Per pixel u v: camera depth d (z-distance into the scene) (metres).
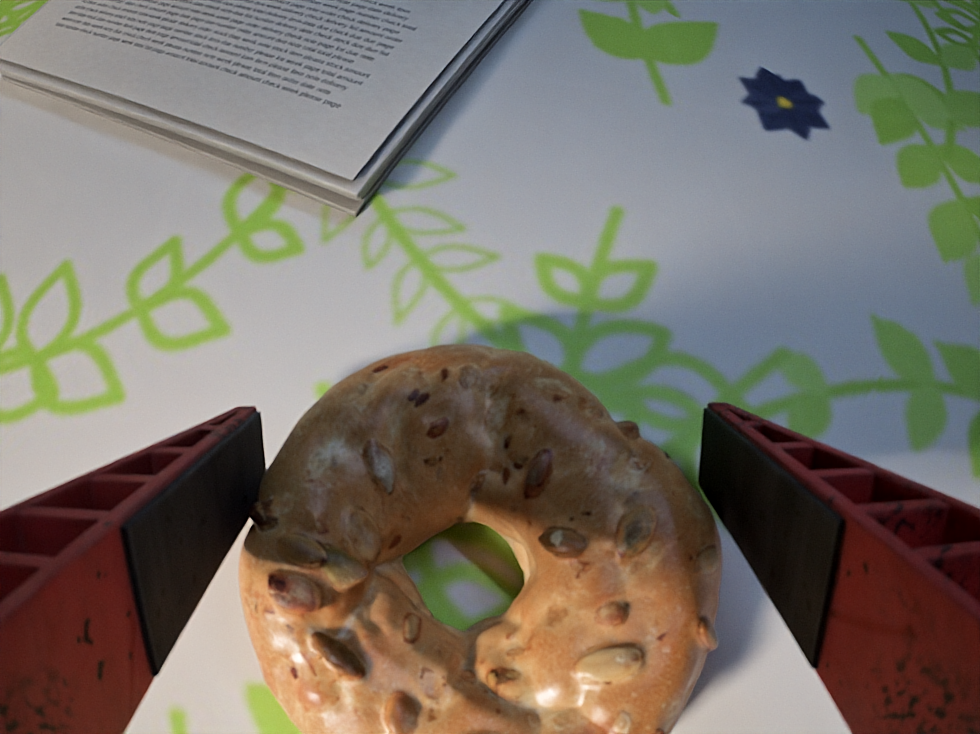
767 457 0.112
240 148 0.181
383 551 0.132
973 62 0.225
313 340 0.169
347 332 0.170
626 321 0.172
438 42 0.197
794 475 0.102
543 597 0.124
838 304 0.176
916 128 0.206
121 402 0.161
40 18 0.210
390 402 0.134
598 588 0.120
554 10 0.223
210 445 0.117
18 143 0.199
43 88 0.207
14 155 0.196
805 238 0.184
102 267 0.177
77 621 0.071
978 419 0.163
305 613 0.115
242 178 0.190
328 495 0.125
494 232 0.183
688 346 0.170
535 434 0.130
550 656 0.116
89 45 0.201
